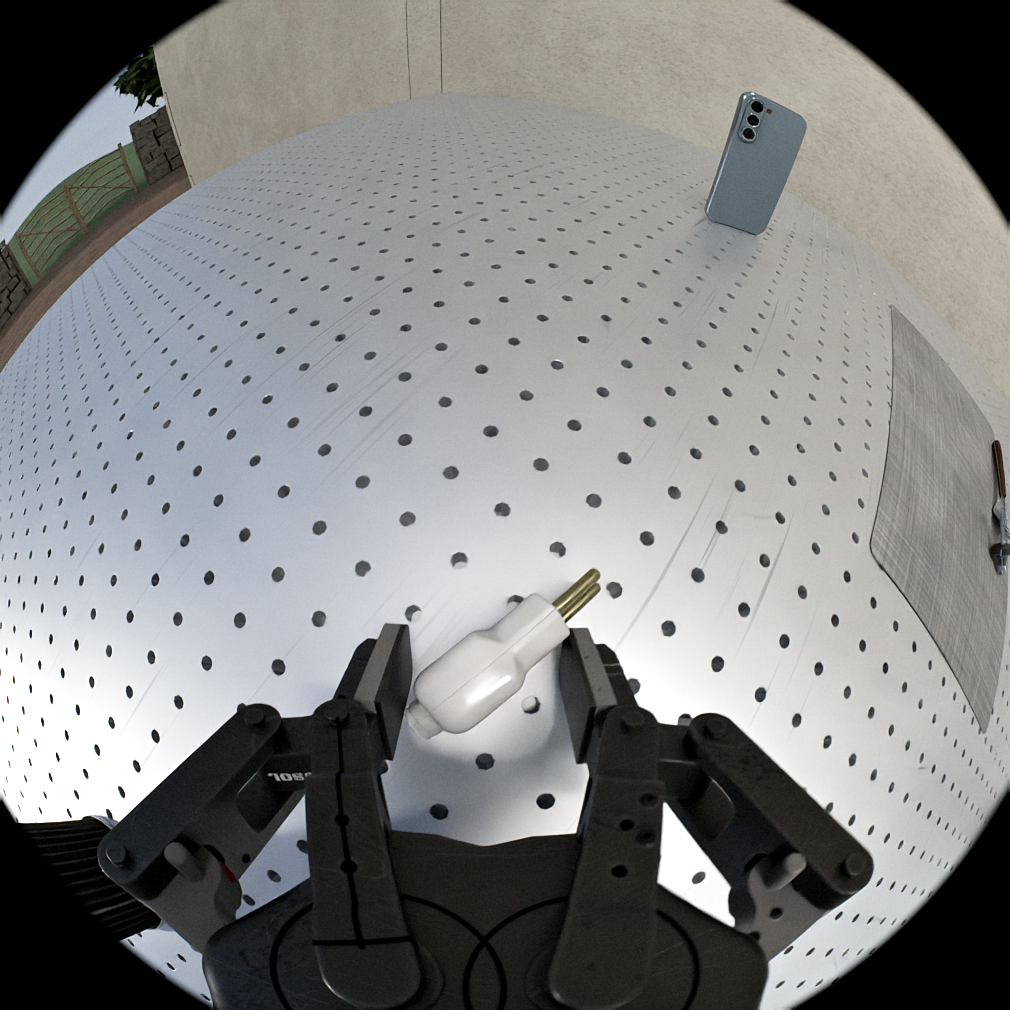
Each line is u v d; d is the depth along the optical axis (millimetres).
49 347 223
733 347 202
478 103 511
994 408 250
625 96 516
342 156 347
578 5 329
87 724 99
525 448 166
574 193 281
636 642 135
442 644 133
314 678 125
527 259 225
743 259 255
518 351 189
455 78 654
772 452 171
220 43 578
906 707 114
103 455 161
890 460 176
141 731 105
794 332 217
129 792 90
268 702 120
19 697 88
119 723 104
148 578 134
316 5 419
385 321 197
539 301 206
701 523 154
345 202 272
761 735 118
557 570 145
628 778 61
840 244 339
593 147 366
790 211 357
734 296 226
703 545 151
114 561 136
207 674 121
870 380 208
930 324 298
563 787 113
